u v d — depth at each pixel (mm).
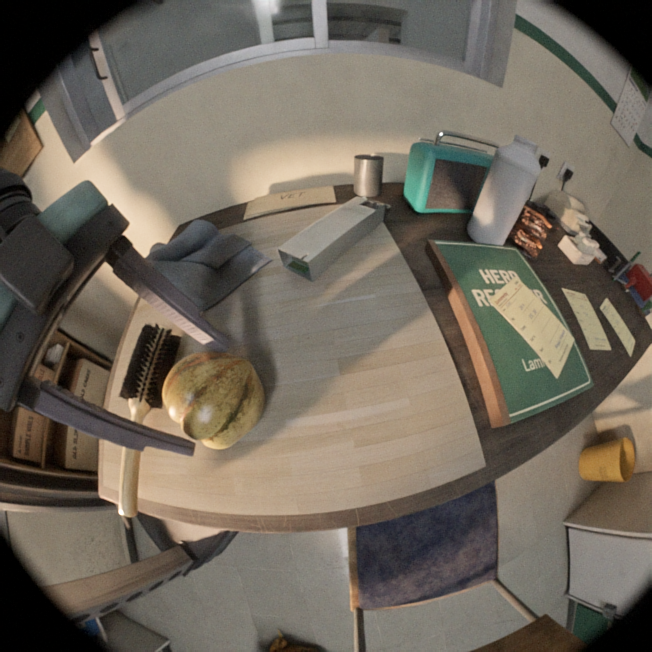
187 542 400
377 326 256
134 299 632
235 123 287
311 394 217
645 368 393
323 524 151
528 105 230
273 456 185
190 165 335
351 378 225
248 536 619
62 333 575
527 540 496
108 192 272
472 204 356
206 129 275
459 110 300
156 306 119
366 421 202
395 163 450
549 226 258
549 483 625
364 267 309
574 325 249
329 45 197
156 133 226
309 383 223
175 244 291
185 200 410
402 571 274
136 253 92
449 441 186
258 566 543
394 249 331
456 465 172
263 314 272
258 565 546
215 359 156
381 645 291
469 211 377
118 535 383
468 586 224
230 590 448
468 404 204
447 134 248
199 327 143
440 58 215
